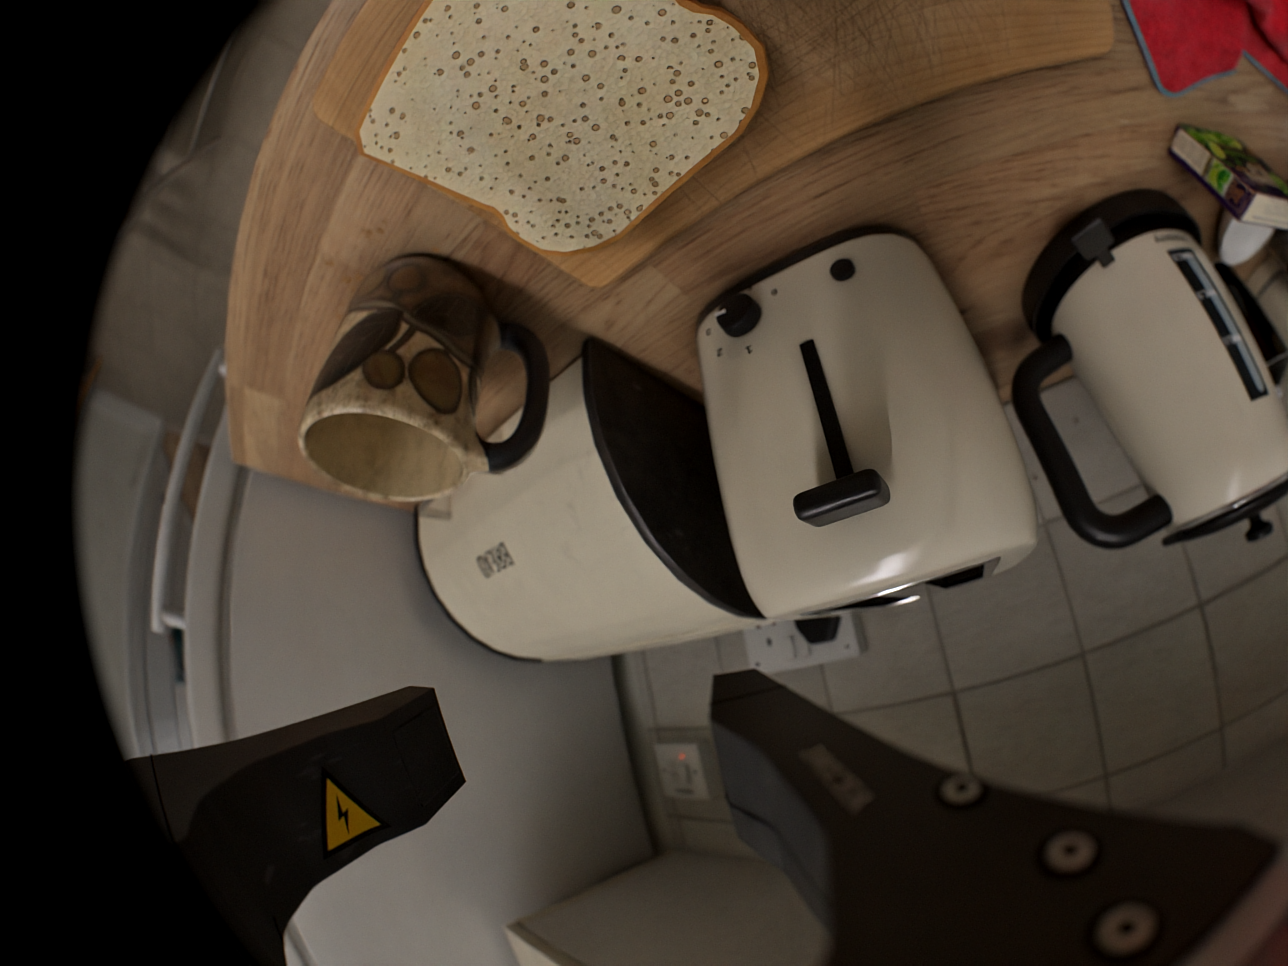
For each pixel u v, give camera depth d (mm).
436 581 356
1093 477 410
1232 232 203
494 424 299
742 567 207
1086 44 92
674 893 370
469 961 181
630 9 61
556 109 83
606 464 235
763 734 53
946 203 206
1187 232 188
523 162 95
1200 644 310
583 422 244
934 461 166
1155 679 327
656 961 228
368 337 118
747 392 210
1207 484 181
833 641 469
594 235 132
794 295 212
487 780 358
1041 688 385
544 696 490
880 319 189
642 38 71
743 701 65
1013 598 424
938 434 168
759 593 198
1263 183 104
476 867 278
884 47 107
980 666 422
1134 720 326
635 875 417
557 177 105
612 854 448
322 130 57
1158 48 85
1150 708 321
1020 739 380
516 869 319
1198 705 293
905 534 167
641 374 286
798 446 191
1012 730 386
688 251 210
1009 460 168
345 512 315
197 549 120
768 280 222
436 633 385
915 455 170
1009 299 297
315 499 280
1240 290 234
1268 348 217
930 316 186
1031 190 197
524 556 289
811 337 201
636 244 179
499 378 255
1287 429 148
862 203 202
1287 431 148
